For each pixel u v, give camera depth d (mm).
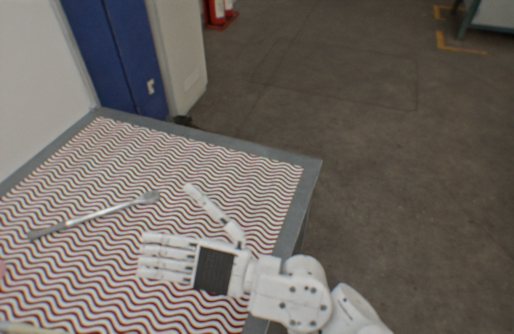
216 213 506
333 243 1623
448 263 1553
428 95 2574
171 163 983
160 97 2038
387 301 1422
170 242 516
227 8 3499
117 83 1642
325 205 1790
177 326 656
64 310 676
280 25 3502
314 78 2734
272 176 950
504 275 1514
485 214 1759
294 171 965
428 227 1696
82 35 1373
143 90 1860
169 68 1983
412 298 1432
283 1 4023
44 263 749
